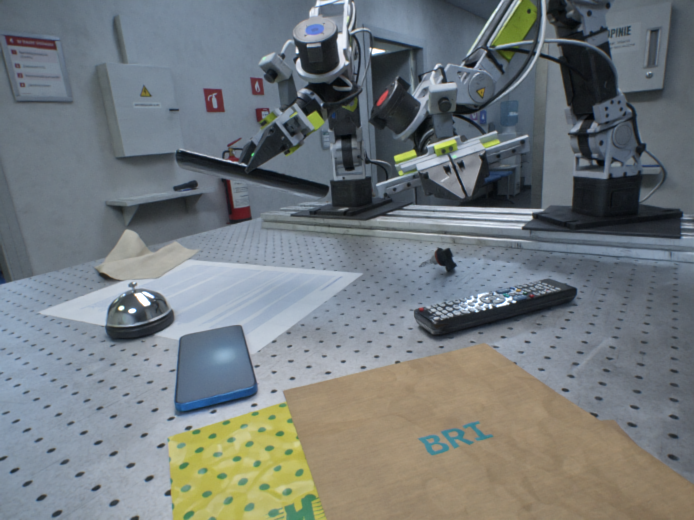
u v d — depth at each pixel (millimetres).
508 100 7518
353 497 281
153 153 2427
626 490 271
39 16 2035
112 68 2210
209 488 301
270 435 350
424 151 625
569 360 427
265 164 3239
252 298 665
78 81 2192
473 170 544
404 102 630
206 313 619
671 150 1798
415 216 1008
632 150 740
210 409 393
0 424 396
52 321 636
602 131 720
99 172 2314
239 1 2912
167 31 2536
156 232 2605
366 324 543
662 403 353
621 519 251
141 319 553
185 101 2671
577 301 562
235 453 333
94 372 477
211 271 825
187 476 313
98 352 524
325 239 1012
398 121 640
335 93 662
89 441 362
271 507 281
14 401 432
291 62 3347
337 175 1094
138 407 405
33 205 2090
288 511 276
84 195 2267
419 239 931
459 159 560
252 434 353
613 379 390
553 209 911
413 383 404
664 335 460
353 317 567
